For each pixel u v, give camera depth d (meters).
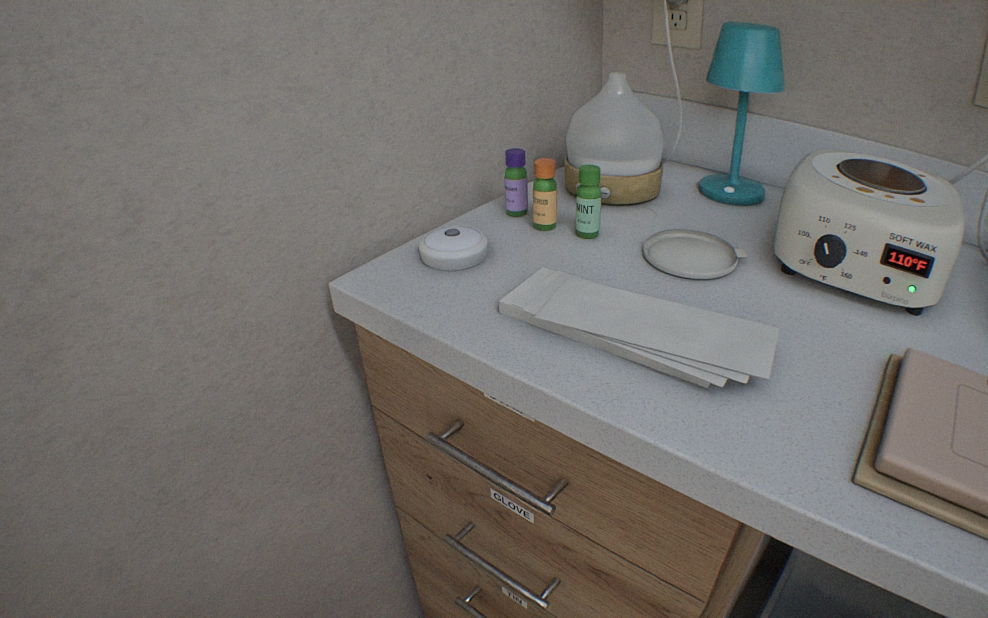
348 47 0.544
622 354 0.475
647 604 0.526
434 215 0.727
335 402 0.696
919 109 0.624
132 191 0.428
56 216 0.383
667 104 0.850
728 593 0.472
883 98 0.650
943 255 0.457
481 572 0.739
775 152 0.771
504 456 0.568
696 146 0.850
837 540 0.322
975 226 0.619
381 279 0.602
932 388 0.378
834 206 0.501
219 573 0.624
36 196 0.365
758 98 0.768
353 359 0.698
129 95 0.398
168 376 0.507
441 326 0.526
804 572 0.789
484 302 0.557
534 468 0.544
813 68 0.696
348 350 0.686
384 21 0.565
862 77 0.657
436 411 0.615
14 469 0.402
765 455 0.375
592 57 0.881
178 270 0.485
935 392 0.374
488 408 0.548
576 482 0.510
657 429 0.404
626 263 0.611
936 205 0.490
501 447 0.564
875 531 0.310
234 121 0.480
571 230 0.683
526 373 0.465
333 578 0.800
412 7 0.585
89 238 0.410
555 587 0.606
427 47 0.622
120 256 0.437
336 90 0.553
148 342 0.481
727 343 0.457
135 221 0.438
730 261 0.603
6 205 0.349
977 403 0.359
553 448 0.510
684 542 0.451
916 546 0.296
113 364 0.458
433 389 0.599
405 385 0.635
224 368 0.556
